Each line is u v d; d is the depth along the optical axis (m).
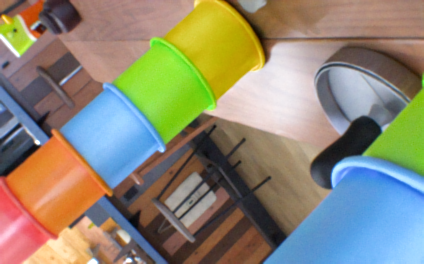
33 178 0.447
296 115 0.562
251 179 4.250
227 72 0.493
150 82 0.470
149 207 4.151
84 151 0.453
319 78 0.419
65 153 0.453
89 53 1.284
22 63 3.535
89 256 7.181
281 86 0.537
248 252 4.668
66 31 1.053
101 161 0.457
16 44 1.201
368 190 0.168
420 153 0.165
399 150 0.172
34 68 3.577
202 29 0.485
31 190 0.443
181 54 0.471
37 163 0.455
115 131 0.460
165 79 0.472
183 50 0.478
